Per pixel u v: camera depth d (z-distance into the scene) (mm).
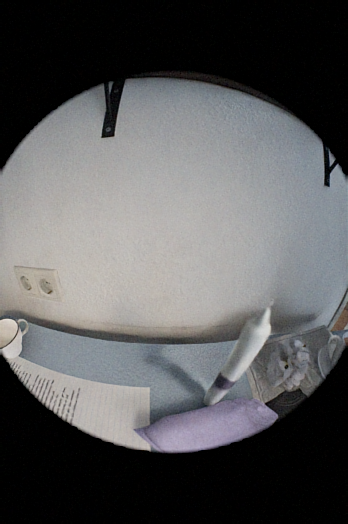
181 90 153
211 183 224
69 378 164
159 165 210
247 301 316
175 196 230
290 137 183
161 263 271
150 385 184
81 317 312
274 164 209
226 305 316
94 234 245
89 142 184
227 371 116
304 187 224
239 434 94
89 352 222
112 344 250
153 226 247
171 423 117
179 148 201
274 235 261
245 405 133
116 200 227
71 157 190
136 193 225
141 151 199
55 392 132
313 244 273
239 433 95
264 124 177
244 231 256
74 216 230
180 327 332
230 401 146
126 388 173
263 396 152
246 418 113
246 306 322
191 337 348
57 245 246
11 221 215
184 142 197
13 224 218
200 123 183
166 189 225
